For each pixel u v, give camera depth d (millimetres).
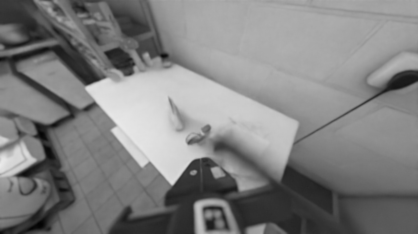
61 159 1221
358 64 356
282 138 446
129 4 865
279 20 406
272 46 468
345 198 715
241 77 655
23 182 803
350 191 687
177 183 122
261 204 88
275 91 580
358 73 368
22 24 1171
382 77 318
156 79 690
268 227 903
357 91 395
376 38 308
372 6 284
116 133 477
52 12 908
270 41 461
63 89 1326
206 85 656
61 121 1533
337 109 465
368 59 338
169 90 626
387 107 375
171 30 764
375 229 528
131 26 884
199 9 559
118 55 1214
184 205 76
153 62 822
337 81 411
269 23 428
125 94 603
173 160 391
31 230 838
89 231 882
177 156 399
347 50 353
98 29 756
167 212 86
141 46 1171
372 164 514
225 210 70
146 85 652
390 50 307
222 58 654
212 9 522
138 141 434
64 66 1240
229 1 464
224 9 492
